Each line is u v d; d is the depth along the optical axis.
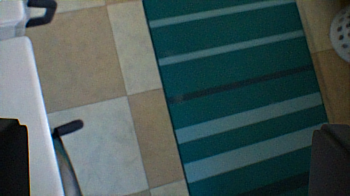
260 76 1.770
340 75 1.889
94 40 1.607
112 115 1.580
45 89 1.527
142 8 1.681
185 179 1.612
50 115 1.518
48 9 0.984
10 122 0.106
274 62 1.799
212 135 1.669
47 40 1.558
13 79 0.569
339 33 1.838
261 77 1.770
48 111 1.518
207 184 1.631
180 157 1.620
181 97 1.659
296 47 1.841
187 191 1.611
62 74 1.553
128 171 1.562
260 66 1.777
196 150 1.641
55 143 0.863
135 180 1.564
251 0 1.817
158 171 1.593
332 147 0.099
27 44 0.583
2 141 0.097
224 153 1.671
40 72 1.532
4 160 0.096
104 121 1.568
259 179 1.694
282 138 1.752
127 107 1.600
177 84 1.664
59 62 1.557
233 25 1.773
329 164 0.100
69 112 1.538
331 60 1.888
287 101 1.786
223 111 1.699
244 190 1.669
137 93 1.620
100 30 1.619
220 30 1.753
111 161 1.551
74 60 1.574
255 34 1.795
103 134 1.559
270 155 1.724
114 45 1.625
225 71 1.729
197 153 1.640
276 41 1.818
